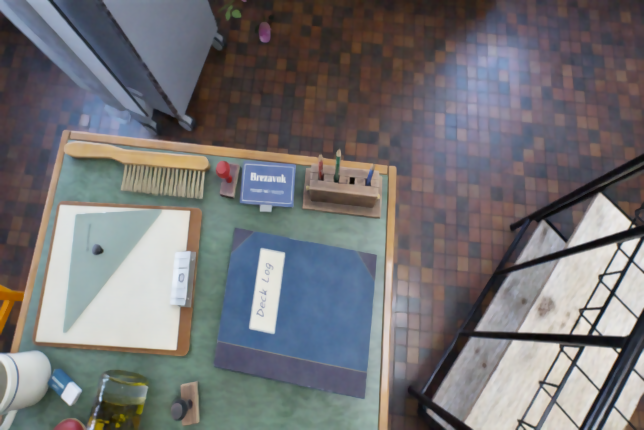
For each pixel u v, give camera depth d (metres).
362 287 0.631
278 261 0.641
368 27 1.760
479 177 1.597
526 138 1.632
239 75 1.714
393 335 1.463
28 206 1.592
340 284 0.632
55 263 0.663
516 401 0.975
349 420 0.607
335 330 0.616
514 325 1.301
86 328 0.638
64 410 0.615
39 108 1.692
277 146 1.637
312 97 1.685
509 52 1.724
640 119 1.645
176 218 0.678
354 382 0.599
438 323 1.471
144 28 1.186
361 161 1.618
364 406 0.612
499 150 1.622
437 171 1.604
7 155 1.644
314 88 1.695
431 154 1.621
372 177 0.624
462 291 1.496
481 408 0.973
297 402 0.614
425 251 1.532
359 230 0.674
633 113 1.652
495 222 1.554
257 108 1.677
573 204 1.213
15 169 1.629
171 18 1.312
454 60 1.718
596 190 1.104
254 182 0.681
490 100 1.673
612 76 1.692
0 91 1.712
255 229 0.677
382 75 1.705
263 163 0.689
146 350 0.631
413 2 1.788
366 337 0.613
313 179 0.624
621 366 0.558
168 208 0.684
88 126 1.669
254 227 0.678
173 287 0.644
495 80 1.694
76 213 0.682
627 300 1.027
